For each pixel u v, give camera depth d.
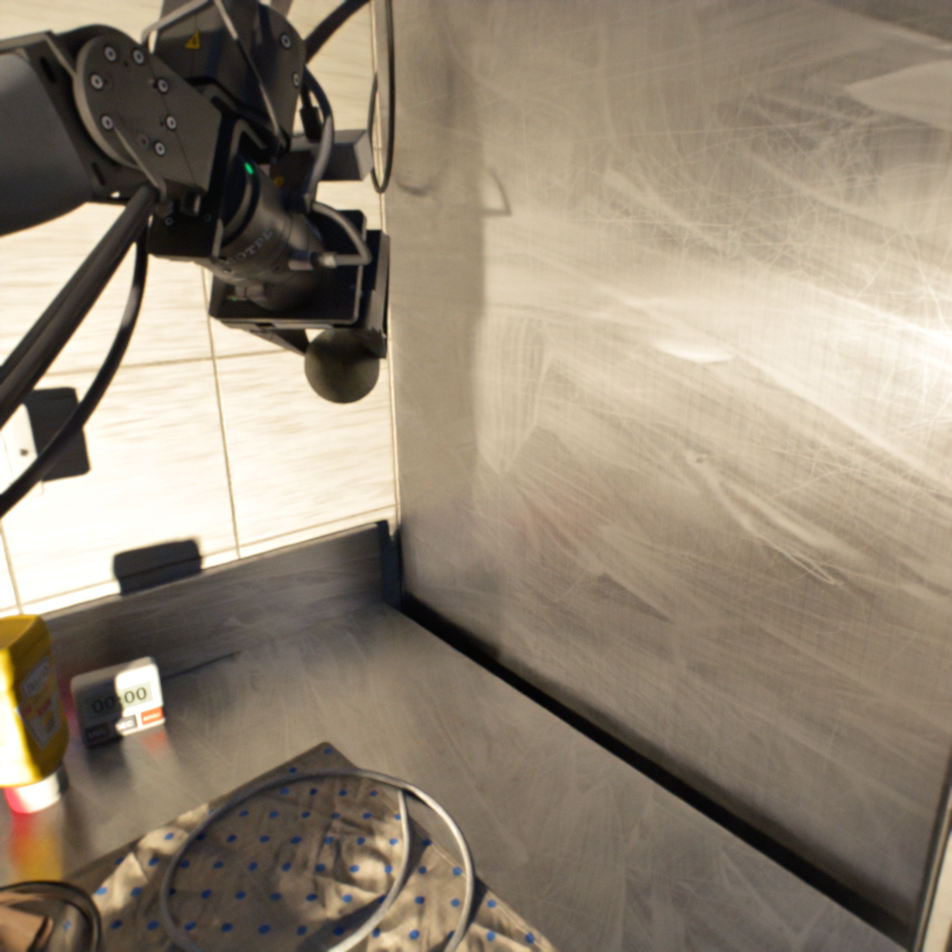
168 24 0.352
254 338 0.717
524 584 0.683
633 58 0.475
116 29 0.283
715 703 0.532
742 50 0.418
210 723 0.650
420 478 0.790
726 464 0.483
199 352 0.686
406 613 0.879
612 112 0.497
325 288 0.446
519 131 0.569
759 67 0.412
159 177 0.295
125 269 0.629
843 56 0.377
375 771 0.577
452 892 0.472
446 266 0.677
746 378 0.458
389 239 0.481
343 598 0.836
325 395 0.537
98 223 0.608
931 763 0.416
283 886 0.479
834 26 0.377
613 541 0.580
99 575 0.674
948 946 0.434
